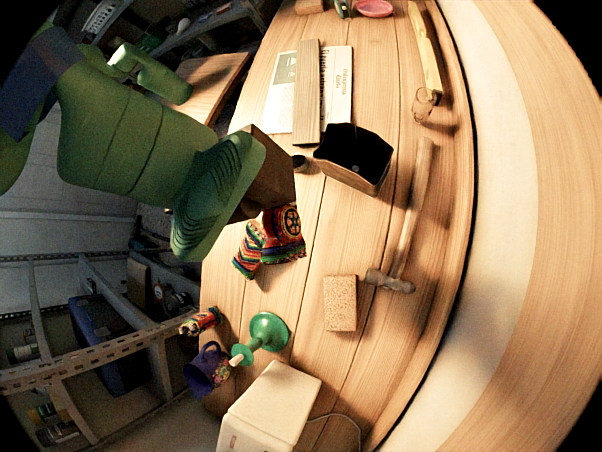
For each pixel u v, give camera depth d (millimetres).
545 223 94
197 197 113
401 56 346
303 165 408
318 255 422
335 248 412
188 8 512
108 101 60
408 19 319
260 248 414
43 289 639
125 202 1828
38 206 785
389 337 376
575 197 50
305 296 431
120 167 83
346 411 399
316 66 398
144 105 82
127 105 71
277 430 236
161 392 489
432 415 205
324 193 417
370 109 382
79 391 305
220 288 499
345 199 404
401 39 338
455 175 322
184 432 413
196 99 539
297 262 436
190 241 116
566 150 52
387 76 363
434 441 155
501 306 160
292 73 429
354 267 400
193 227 113
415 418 250
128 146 81
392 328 375
